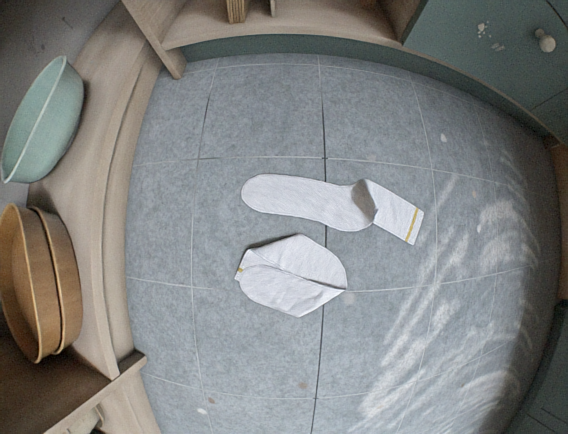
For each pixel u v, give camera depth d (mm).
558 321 250
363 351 306
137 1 139
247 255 317
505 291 306
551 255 307
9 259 153
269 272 314
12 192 179
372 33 238
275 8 238
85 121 231
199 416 295
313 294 305
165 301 316
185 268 320
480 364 292
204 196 328
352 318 311
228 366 306
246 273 314
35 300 115
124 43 246
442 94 343
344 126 336
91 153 225
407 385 296
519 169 329
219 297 316
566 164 259
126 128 297
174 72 326
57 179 224
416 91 343
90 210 218
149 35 213
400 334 307
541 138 340
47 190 223
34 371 105
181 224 325
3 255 138
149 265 321
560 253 305
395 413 290
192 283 318
